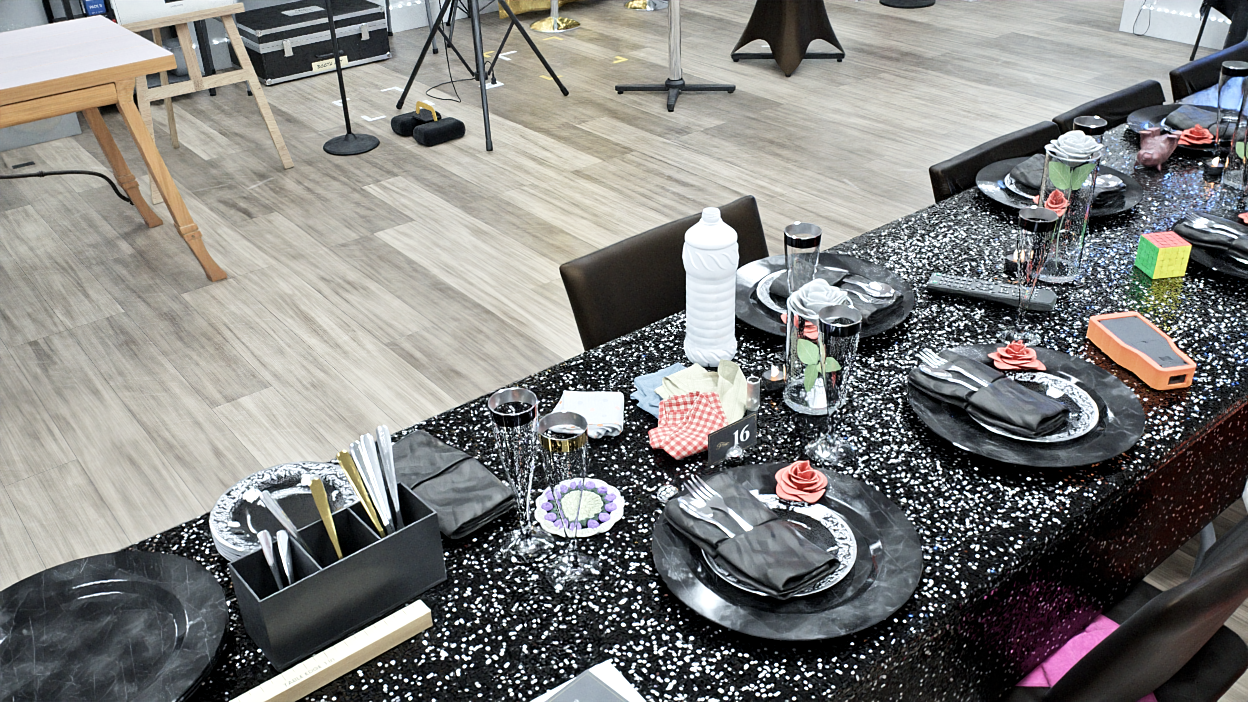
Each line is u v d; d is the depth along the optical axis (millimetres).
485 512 1449
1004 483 1499
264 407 3107
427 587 1354
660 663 1240
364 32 5969
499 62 6023
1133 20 6058
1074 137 1915
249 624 1275
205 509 2717
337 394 3153
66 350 3429
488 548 1422
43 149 5053
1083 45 5915
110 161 4054
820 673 1219
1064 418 1608
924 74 5569
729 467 1552
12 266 3974
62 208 4431
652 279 2102
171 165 4814
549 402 1712
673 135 4922
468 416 1685
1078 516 1442
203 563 1415
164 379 3258
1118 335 1758
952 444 1580
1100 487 1483
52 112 3279
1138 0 6000
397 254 3948
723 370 1682
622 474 1548
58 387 3239
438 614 1319
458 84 5698
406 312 3567
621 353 1831
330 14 4645
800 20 5566
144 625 1299
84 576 1362
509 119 5190
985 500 1468
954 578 1342
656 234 2119
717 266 1690
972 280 1969
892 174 4437
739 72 5709
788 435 1613
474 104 5403
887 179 4393
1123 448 1524
